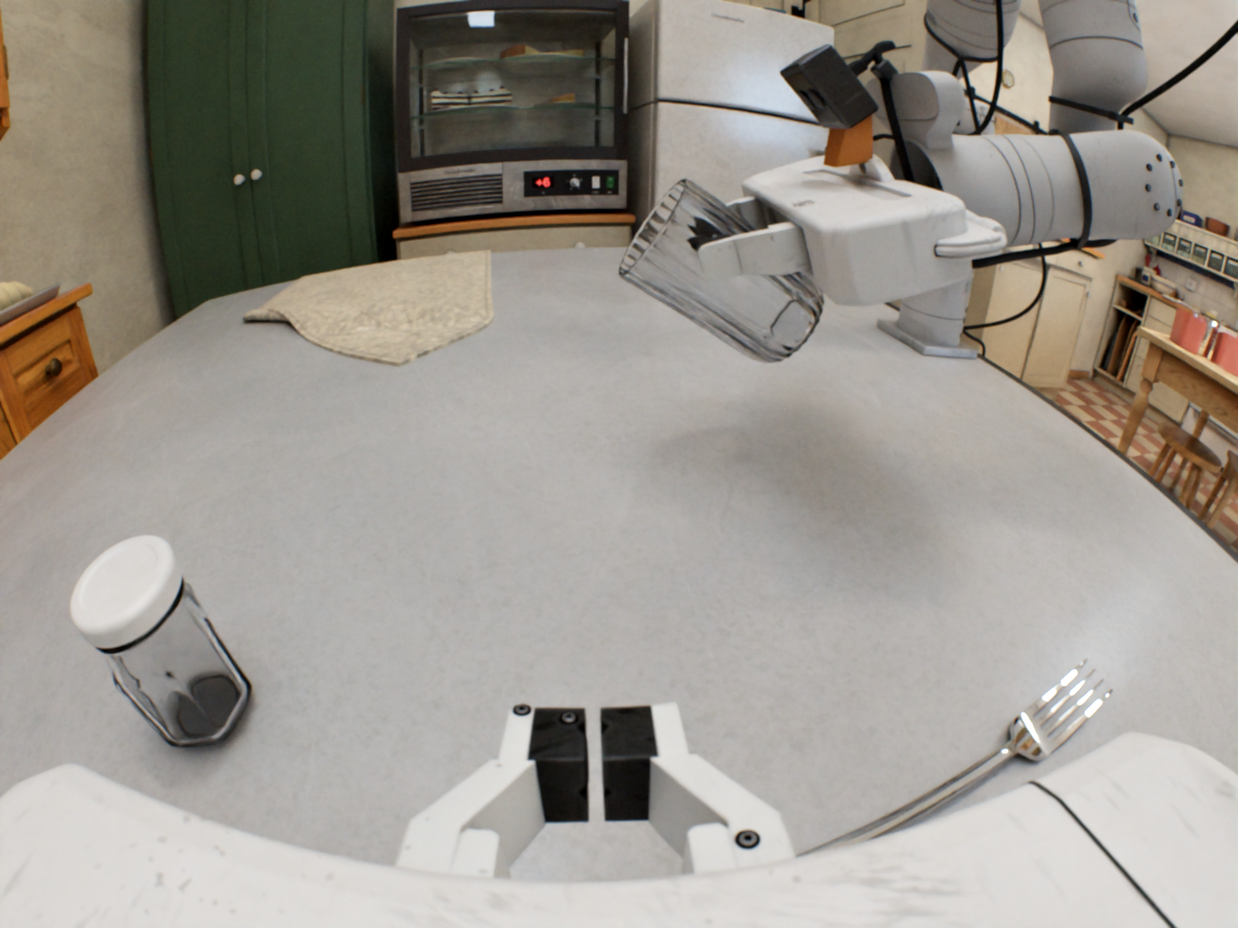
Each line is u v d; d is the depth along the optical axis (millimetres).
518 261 917
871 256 170
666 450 355
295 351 543
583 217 1409
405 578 250
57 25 467
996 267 1837
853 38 1223
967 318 2105
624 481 324
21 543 236
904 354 556
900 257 169
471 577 253
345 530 279
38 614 187
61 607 197
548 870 138
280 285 920
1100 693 168
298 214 1285
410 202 1308
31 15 380
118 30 688
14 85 427
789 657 213
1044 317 2048
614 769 81
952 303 535
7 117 341
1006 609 225
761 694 197
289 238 1318
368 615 228
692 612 236
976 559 259
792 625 228
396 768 165
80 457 347
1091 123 186
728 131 1225
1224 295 1750
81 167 763
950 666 199
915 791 152
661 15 1009
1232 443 1656
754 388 444
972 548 268
